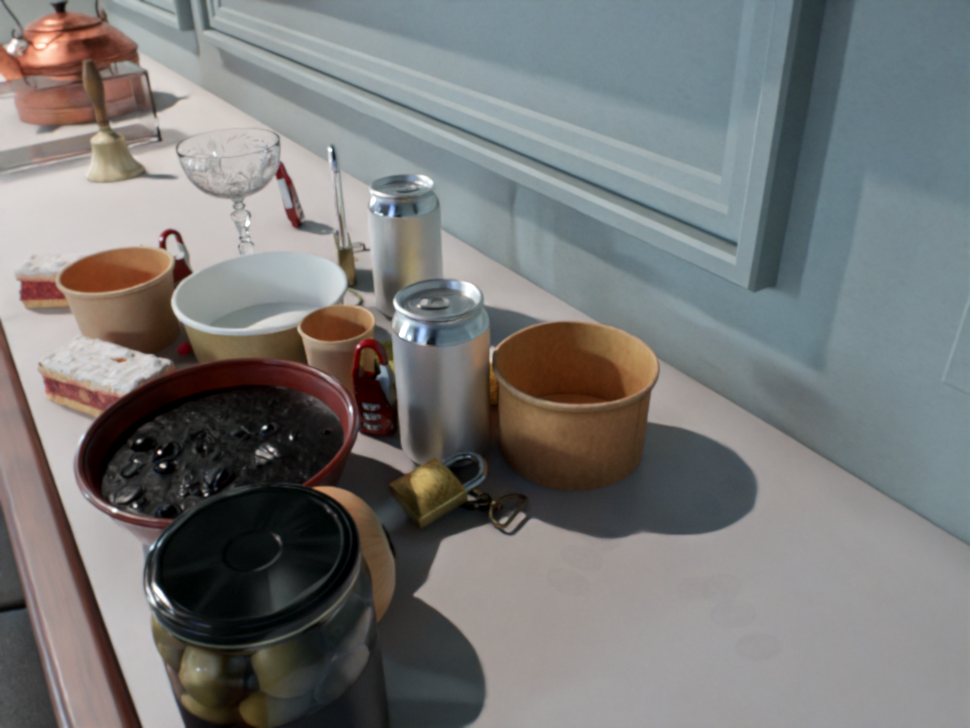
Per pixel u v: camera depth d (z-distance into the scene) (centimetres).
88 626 46.6
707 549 51.5
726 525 53.4
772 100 50.5
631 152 65.7
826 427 58.3
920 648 44.6
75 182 114.2
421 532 53.3
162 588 30.6
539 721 41.4
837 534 52.4
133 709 42.5
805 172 53.3
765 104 51.0
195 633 29.0
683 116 60.6
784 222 55.5
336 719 32.9
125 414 55.7
